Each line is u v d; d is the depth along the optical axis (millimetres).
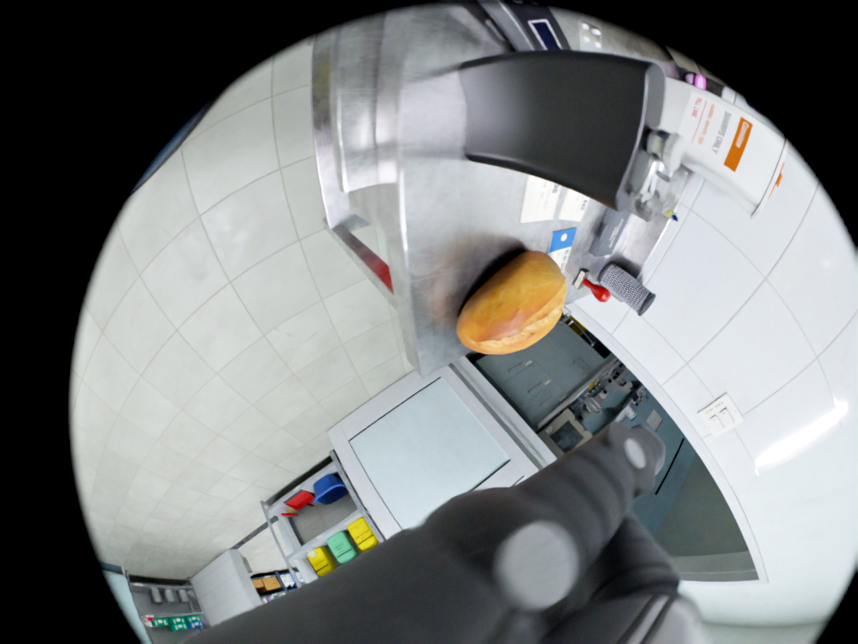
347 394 1376
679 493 2182
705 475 1921
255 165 198
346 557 1437
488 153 94
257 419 938
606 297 346
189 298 318
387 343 1300
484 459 1446
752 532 338
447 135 86
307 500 1667
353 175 105
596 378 2102
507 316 219
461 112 71
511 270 212
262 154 183
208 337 477
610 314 549
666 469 2349
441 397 1604
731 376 331
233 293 472
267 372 828
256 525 1513
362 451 1439
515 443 1476
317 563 1409
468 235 179
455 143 94
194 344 431
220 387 644
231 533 1245
